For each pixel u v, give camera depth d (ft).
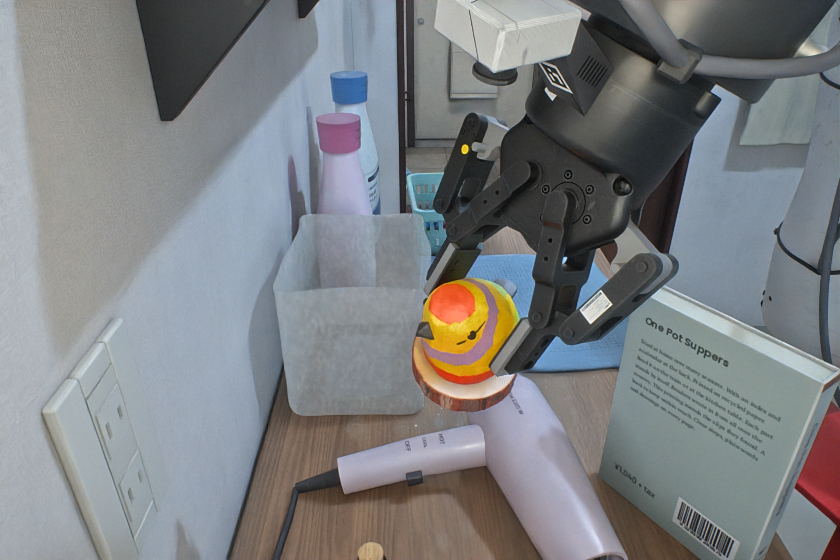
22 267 0.775
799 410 1.223
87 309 0.930
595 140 0.840
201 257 1.440
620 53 0.797
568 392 2.136
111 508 0.955
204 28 1.120
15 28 0.766
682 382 1.445
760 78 0.739
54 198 0.846
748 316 6.967
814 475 2.590
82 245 0.918
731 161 6.063
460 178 1.110
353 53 5.501
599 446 1.909
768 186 6.197
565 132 0.856
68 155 0.882
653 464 1.597
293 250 2.577
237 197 1.747
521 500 1.549
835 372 1.210
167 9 1.104
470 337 1.038
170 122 1.261
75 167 0.901
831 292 2.316
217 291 1.557
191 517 1.358
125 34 1.064
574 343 0.945
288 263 2.469
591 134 0.840
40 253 0.813
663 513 1.617
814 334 2.462
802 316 2.453
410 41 12.851
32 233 0.796
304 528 1.648
